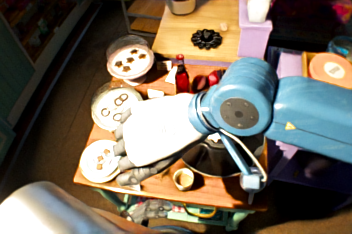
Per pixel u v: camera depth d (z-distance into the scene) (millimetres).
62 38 2378
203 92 365
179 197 807
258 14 938
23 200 237
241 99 274
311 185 1150
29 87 1982
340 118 239
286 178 1185
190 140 361
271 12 2180
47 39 2139
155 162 402
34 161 1758
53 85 2207
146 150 388
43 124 1955
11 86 1783
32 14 2069
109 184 849
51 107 2056
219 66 1191
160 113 388
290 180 1177
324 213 1396
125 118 453
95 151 882
